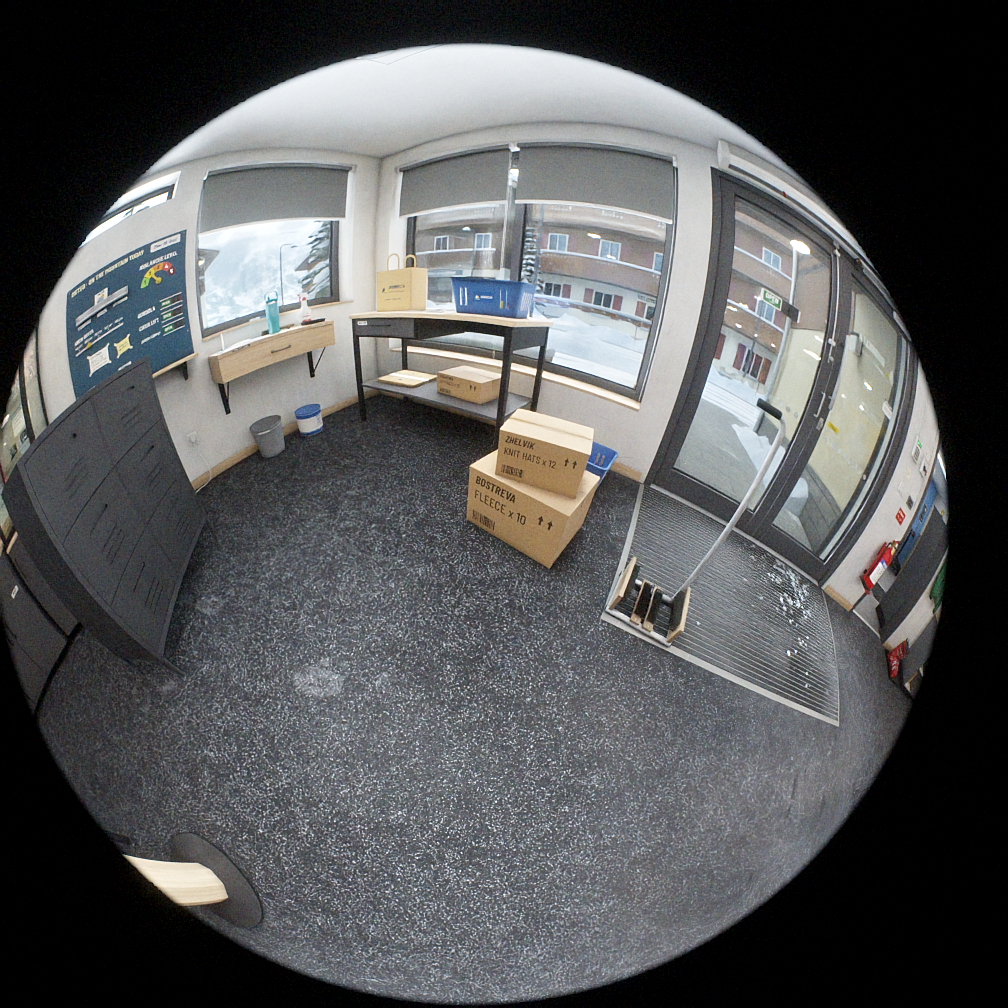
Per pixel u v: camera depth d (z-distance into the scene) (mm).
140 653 515
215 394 1378
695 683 826
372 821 511
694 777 552
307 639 920
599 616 1070
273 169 581
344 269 1745
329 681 822
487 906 310
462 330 1798
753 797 383
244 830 354
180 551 856
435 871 407
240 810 406
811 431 867
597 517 1509
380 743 700
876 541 590
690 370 1240
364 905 269
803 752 401
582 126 438
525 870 411
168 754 423
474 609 1078
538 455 1060
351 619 1004
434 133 727
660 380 1381
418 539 1320
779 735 538
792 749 450
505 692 852
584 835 484
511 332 1216
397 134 686
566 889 338
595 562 1276
